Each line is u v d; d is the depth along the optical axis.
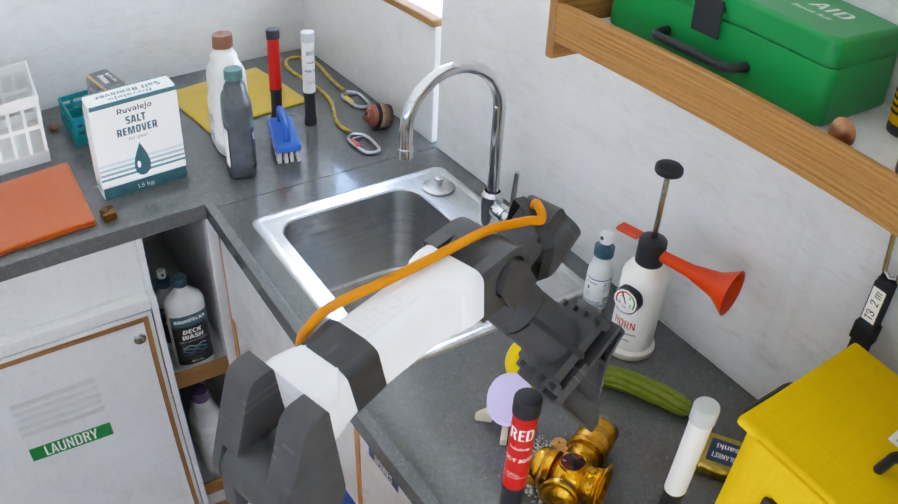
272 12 2.166
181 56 2.082
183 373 1.727
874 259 0.915
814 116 0.754
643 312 1.181
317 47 2.196
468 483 1.030
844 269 0.962
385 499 1.153
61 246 1.403
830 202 0.954
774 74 0.780
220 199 1.582
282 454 0.541
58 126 1.843
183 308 1.669
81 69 1.934
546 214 0.733
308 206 1.565
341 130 1.845
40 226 1.461
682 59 0.807
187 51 2.084
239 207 1.560
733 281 1.101
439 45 1.677
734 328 1.170
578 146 1.370
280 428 0.538
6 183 1.599
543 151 1.460
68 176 1.621
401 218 1.669
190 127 1.842
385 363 0.604
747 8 0.782
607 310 1.338
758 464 0.767
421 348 0.635
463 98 1.637
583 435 1.031
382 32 1.848
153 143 1.563
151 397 1.672
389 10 1.789
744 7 0.784
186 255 1.938
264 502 0.564
